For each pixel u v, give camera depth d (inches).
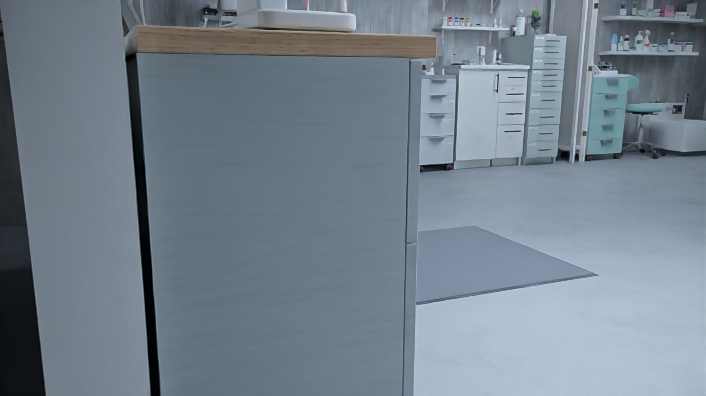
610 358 68.82
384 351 31.88
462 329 76.33
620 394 61.12
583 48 211.91
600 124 226.00
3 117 123.23
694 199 157.45
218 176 26.51
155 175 25.44
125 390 25.56
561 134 224.67
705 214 140.50
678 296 88.31
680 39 258.77
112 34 22.69
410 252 31.39
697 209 145.71
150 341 41.21
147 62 24.46
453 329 76.31
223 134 26.24
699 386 62.90
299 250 28.77
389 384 32.43
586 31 216.29
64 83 22.38
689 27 259.42
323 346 30.34
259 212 27.59
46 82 22.15
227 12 179.00
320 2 193.31
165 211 25.90
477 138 206.32
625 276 96.90
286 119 27.23
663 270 100.02
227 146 26.41
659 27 252.73
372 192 29.72
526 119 212.46
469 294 88.32
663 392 61.62
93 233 23.81
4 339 73.46
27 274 97.12
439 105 197.88
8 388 62.09
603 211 143.23
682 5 255.33
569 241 117.17
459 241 116.01
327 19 28.35
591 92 222.01
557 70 212.16
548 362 67.72
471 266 100.82
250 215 27.45
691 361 68.33
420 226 128.39
